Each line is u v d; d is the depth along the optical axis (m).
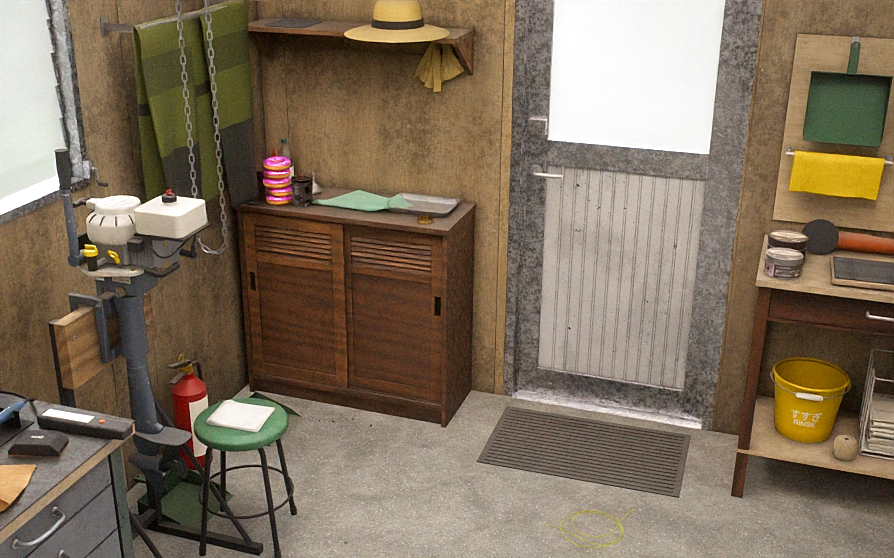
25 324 3.109
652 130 3.865
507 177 4.053
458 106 4.017
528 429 4.148
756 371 3.526
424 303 4.029
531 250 4.191
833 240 3.568
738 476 3.690
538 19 3.848
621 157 3.929
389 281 4.047
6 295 3.015
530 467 3.889
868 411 3.539
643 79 3.809
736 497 3.720
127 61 3.407
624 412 4.275
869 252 3.611
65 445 2.409
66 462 2.356
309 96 4.218
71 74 3.146
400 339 4.125
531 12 3.833
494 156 4.040
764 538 3.497
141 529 3.073
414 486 3.782
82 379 2.951
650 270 4.062
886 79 3.420
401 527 3.552
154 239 2.837
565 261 4.170
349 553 3.419
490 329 4.320
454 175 4.126
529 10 3.833
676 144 3.854
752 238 3.813
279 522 3.576
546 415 4.248
